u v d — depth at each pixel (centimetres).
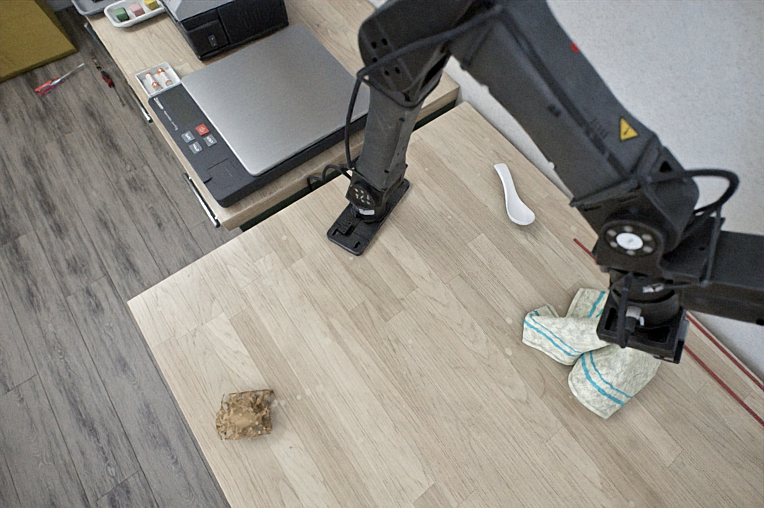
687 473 51.7
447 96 78.4
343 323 58.1
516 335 58.3
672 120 48.2
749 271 26.5
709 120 44.8
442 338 57.7
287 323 57.8
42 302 147.2
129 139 178.7
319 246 63.0
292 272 61.0
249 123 66.5
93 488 124.0
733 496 50.8
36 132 178.4
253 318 57.9
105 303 147.9
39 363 138.4
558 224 66.2
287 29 76.1
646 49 46.0
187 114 68.4
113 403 134.1
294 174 68.3
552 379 55.9
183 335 56.5
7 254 154.3
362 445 51.6
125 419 132.2
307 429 52.2
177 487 124.9
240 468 50.0
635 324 38.5
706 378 56.8
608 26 48.0
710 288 27.9
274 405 53.2
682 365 57.4
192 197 167.7
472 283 61.4
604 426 53.6
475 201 67.5
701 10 39.6
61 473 125.3
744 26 37.6
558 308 60.2
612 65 50.4
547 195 68.5
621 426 53.7
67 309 146.5
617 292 36.5
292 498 48.9
